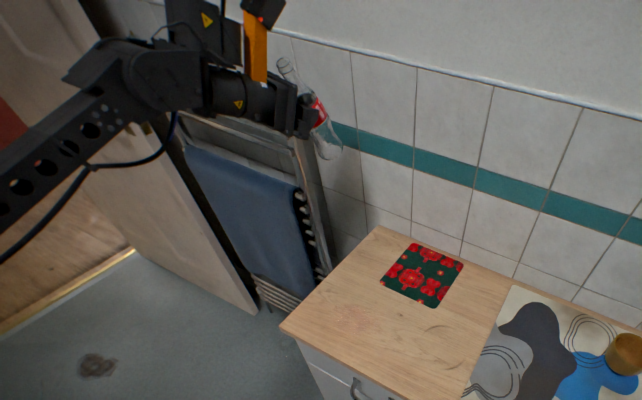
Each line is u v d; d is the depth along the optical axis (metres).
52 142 0.306
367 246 0.866
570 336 0.712
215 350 1.568
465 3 0.491
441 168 0.702
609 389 0.638
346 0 0.569
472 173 0.674
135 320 1.651
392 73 0.612
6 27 0.909
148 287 1.788
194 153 0.951
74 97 0.326
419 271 0.816
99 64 0.323
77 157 0.322
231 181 0.928
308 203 0.875
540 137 0.564
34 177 0.304
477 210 0.731
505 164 0.627
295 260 1.071
